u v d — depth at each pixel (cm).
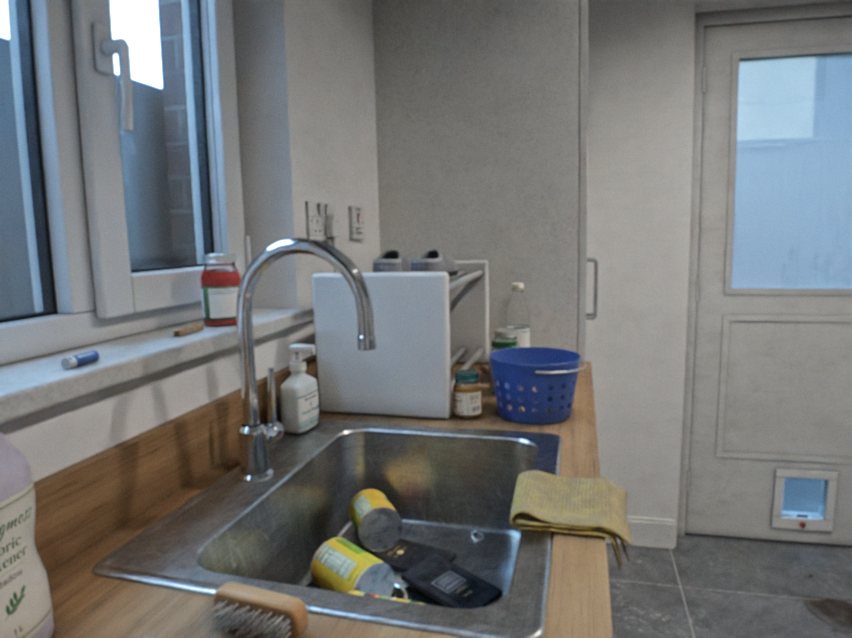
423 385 115.0
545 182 161.6
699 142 221.3
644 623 189.3
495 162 164.3
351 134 153.5
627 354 229.8
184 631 53.4
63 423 67.8
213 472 91.3
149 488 78.9
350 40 151.6
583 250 161.7
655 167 217.5
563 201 161.1
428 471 107.6
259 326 105.8
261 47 119.5
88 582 61.3
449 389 115.0
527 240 165.1
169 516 75.7
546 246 164.0
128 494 75.1
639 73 214.3
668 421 229.3
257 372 110.1
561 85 156.9
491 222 167.0
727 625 186.2
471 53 161.7
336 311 117.5
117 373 72.8
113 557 65.8
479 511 105.6
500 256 167.7
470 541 101.6
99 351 80.6
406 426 110.8
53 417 66.4
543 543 67.2
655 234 220.9
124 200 89.0
